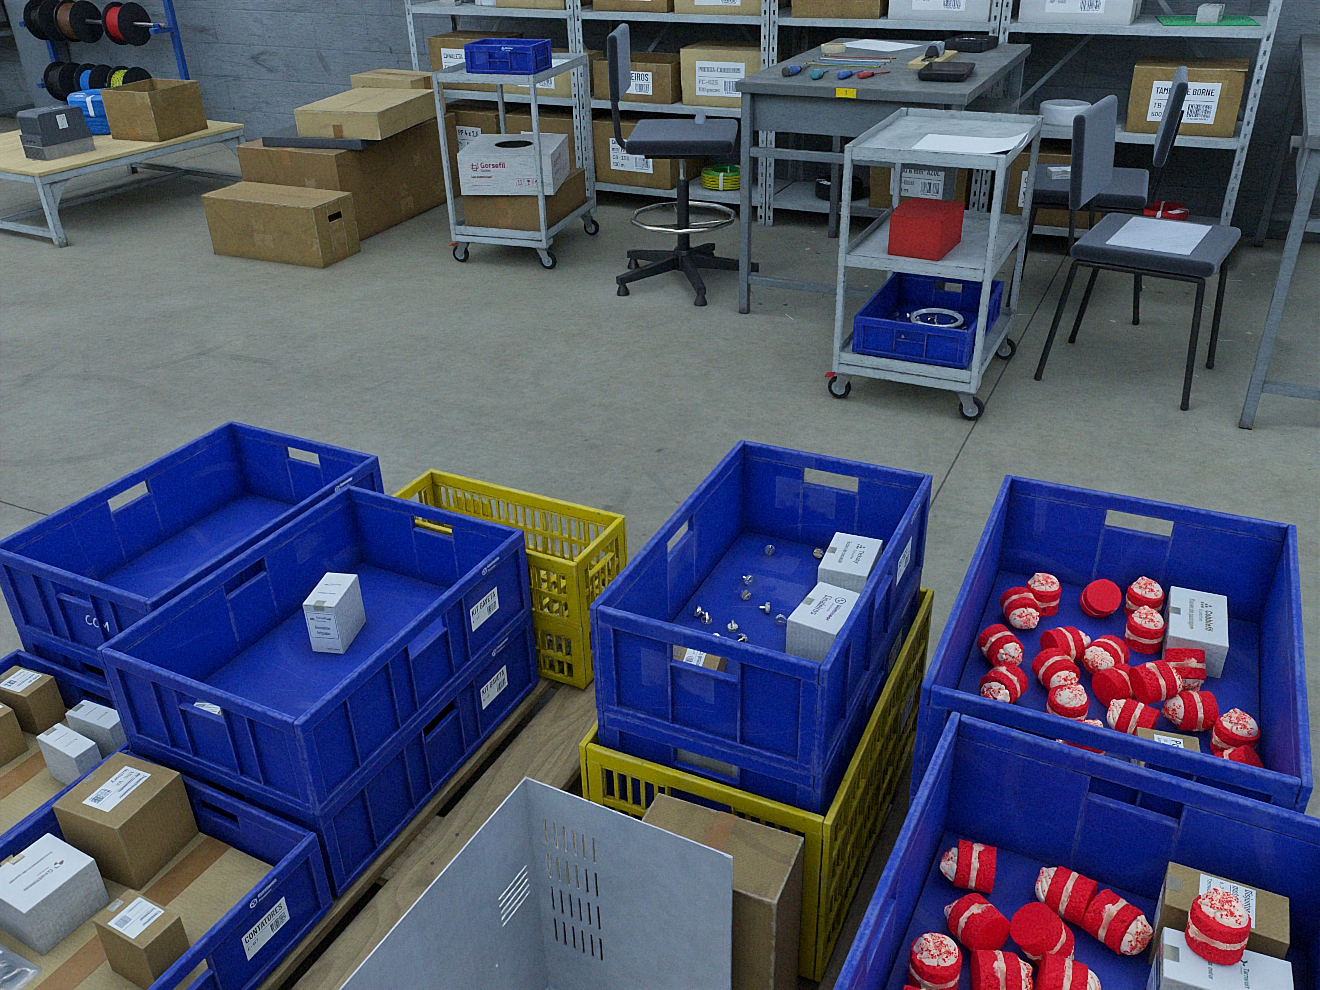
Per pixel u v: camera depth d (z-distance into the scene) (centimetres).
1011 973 109.0
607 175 559.4
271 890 152.8
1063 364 375.8
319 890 162.3
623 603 149.3
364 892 171.8
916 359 340.7
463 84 575.1
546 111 573.9
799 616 156.4
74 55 760.9
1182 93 367.3
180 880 163.9
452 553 204.0
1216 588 165.7
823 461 176.6
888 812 200.3
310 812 159.9
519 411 353.6
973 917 114.6
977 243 344.1
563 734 199.2
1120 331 400.6
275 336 416.7
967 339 330.8
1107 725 146.6
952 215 331.2
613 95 411.1
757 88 383.0
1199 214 499.4
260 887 150.8
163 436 343.7
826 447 326.5
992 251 310.9
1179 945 106.4
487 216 481.3
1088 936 118.1
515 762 193.3
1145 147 496.8
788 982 144.8
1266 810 111.1
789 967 143.6
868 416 344.2
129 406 363.9
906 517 159.5
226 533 228.2
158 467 221.2
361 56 658.5
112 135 568.1
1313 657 236.2
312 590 206.2
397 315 433.7
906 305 384.0
